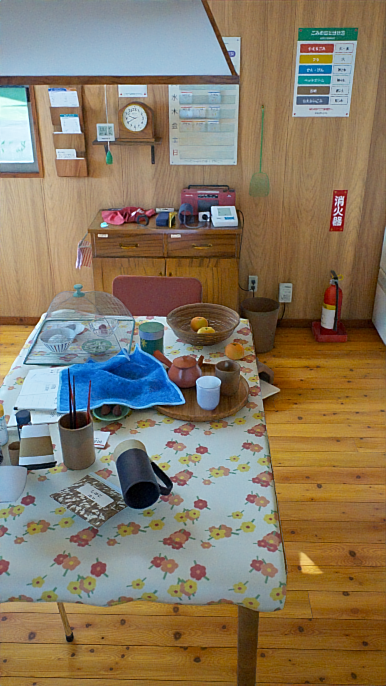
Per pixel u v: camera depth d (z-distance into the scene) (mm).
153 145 3292
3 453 1505
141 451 1364
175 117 3221
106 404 1645
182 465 1465
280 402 3001
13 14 1057
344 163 3311
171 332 2122
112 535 1259
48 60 1056
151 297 2368
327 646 1802
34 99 3198
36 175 3381
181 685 1696
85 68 1055
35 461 1348
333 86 3133
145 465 1318
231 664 1752
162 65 1051
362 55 3066
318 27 3014
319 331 3710
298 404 2984
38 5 1055
